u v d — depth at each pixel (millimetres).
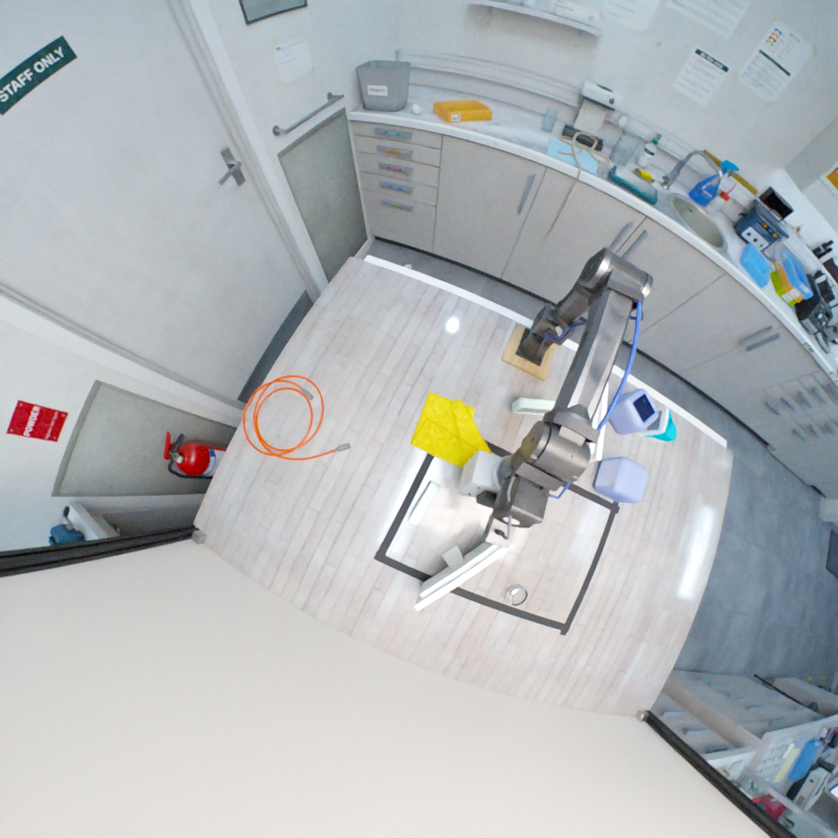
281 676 351
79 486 551
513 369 713
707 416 1557
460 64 789
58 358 410
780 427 1222
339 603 581
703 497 644
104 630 220
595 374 290
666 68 460
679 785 220
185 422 954
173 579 414
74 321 445
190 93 377
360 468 651
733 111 438
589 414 292
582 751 350
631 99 661
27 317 298
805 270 715
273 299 1239
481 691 519
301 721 281
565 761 320
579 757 332
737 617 1221
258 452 653
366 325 732
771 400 1125
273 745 222
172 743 152
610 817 180
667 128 686
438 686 495
